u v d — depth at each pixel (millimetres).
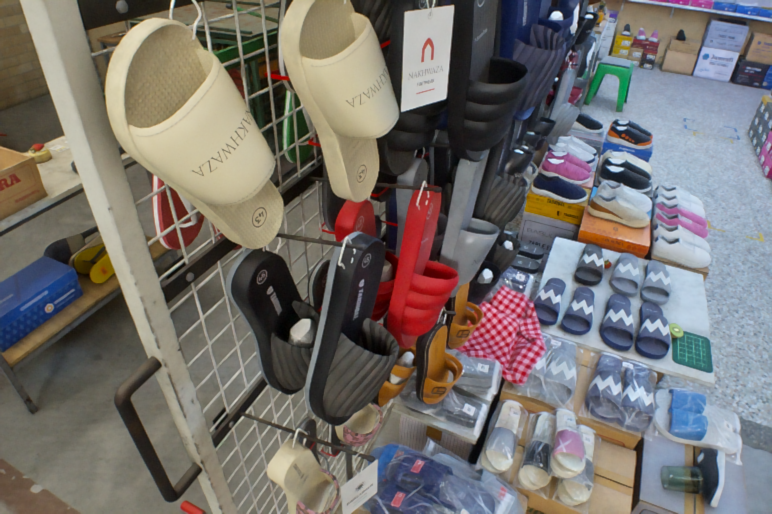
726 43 5511
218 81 429
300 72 507
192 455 722
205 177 445
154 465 629
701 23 5783
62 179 1777
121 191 465
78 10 376
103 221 474
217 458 756
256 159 471
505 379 1524
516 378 1500
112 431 1797
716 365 2134
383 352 713
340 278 631
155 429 1813
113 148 444
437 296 770
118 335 2188
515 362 1554
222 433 755
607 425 1435
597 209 2220
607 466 1378
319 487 894
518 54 749
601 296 1878
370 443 1640
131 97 399
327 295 648
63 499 1579
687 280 1970
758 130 4123
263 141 481
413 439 1549
